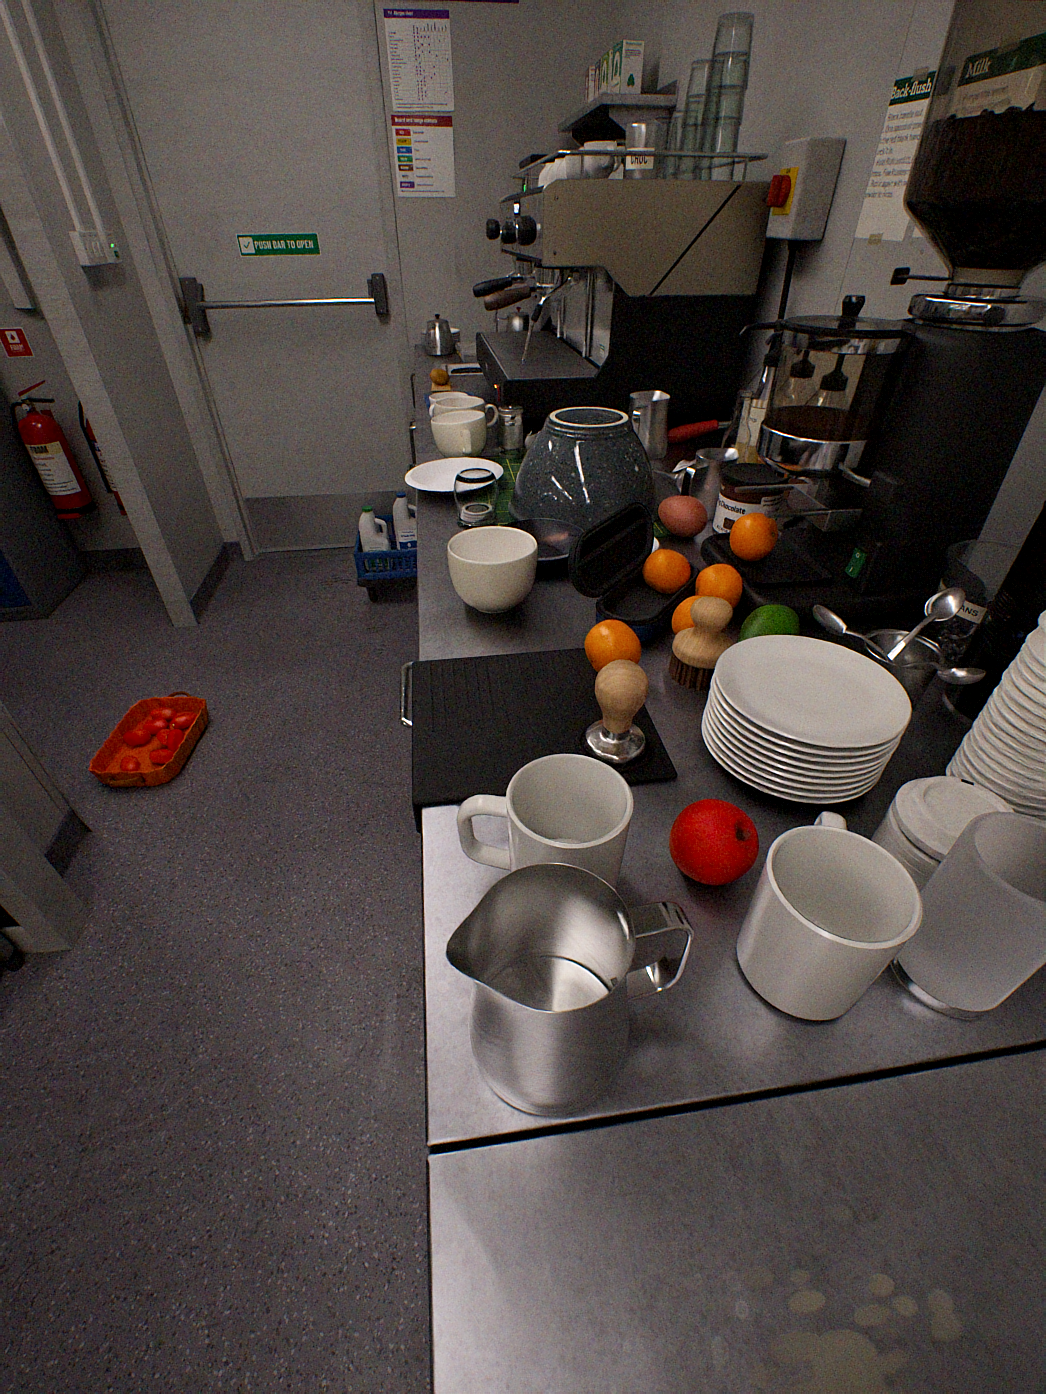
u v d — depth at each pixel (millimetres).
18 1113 1107
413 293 2359
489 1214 296
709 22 1392
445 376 1775
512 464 1204
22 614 2487
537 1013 266
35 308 2220
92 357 1848
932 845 406
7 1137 1077
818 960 325
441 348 2202
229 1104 1122
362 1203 1007
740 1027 365
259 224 2209
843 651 546
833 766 463
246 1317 897
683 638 624
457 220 2235
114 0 1820
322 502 2875
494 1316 267
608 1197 301
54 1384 840
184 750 1815
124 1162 1050
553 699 607
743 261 1197
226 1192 1017
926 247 861
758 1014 371
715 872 413
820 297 1104
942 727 581
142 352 2190
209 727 1967
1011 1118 326
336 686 2137
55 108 1749
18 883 1216
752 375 1365
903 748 558
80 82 1879
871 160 945
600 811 435
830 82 1018
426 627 727
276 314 2390
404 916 1429
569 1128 331
